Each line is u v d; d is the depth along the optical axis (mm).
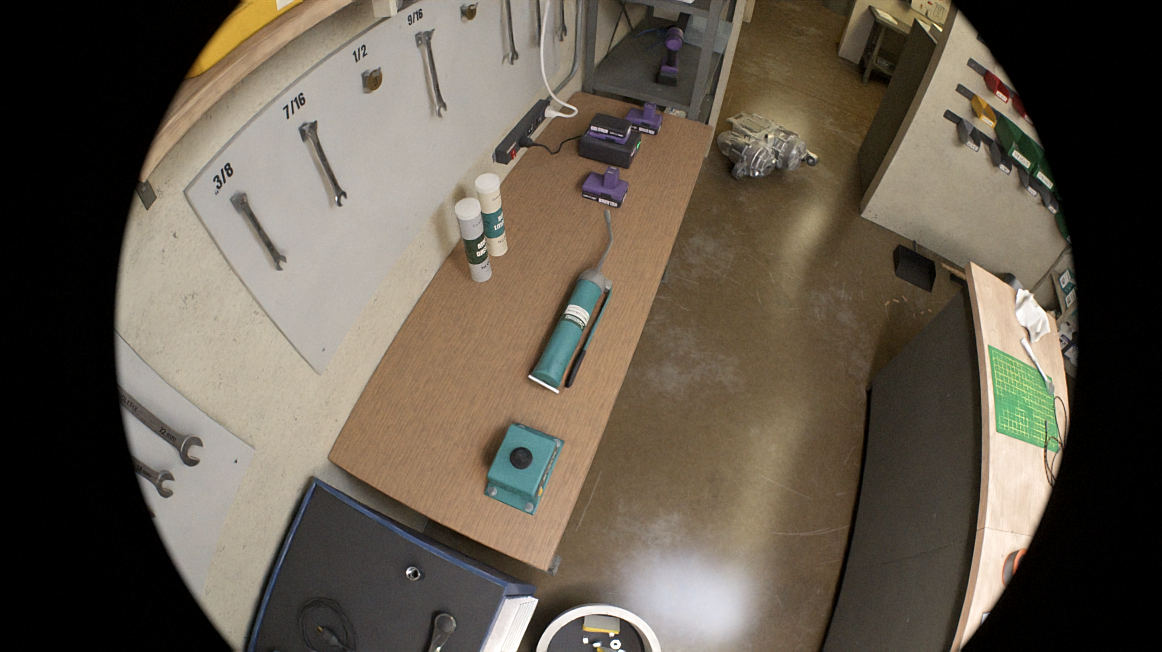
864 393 2042
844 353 2155
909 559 1132
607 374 1064
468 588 752
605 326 1128
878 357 2152
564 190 1364
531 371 1058
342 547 762
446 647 686
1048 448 890
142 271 355
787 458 1870
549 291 1173
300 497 839
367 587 728
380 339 1029
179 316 446
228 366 573
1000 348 1079
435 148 944
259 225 524
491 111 1112
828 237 2568
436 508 884
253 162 489
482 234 1054
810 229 2588
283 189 571
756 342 2162
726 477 1823
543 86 1349
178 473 455
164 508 415
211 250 481
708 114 2529
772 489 1798
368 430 958
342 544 765
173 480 417
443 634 674
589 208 1329
